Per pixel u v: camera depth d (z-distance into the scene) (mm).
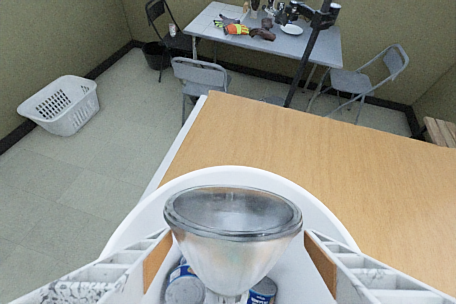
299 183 717
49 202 1503
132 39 2799
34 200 1503
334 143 844
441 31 1825
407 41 1949
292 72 2501
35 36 1705
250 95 2433
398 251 605
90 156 1762
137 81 2425
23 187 1554
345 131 891
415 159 826
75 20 1986
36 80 1805
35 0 1636
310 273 338
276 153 789
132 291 85
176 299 426
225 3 2149
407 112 2419
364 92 1823
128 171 1705
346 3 1868
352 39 2065
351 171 765
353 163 789
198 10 2277
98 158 1757
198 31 1702
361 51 2121
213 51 2591
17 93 1696
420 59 2027
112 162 1744
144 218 269
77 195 1550
